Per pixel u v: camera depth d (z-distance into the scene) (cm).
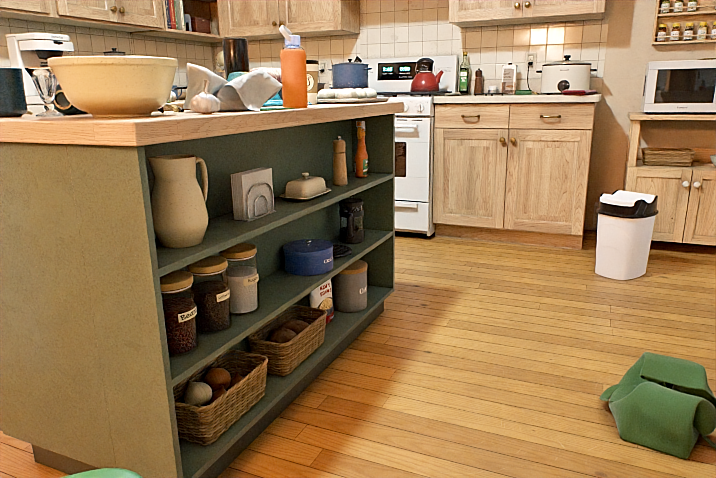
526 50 365.1
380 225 237.1
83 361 123.8
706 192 307.1
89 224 111.8
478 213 344.8
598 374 188.2
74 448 133.7
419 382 185.0
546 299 255.4
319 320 181.9
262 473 142.1
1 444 155.7
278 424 162.9
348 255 202.1
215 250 125.7
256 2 401.2
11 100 118.9
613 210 273.1
